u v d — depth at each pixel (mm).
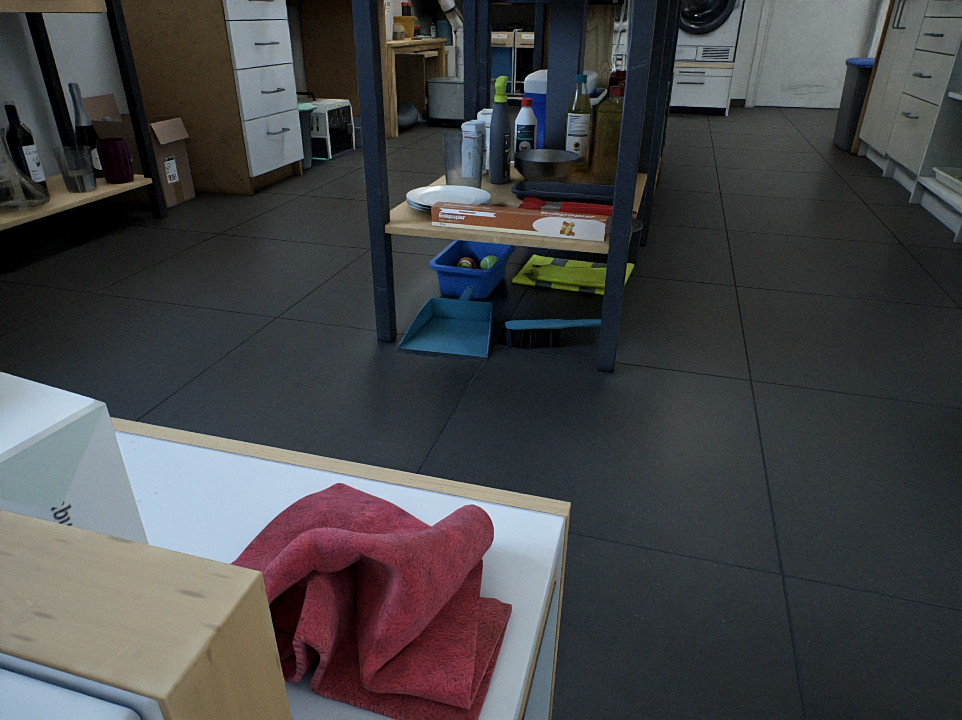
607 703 791
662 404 1396
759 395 1432
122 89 2866
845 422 1339
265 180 3087
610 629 886
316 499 449
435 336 1675
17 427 225
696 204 2857
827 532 1055
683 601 929
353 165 3532
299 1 4028
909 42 3189
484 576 404
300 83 4199
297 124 3176
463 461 1215
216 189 2971
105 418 243
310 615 319
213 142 2868
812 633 883
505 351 1610
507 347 1629
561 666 836
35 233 2430
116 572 69
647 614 909
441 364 1548
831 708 788
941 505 1115
